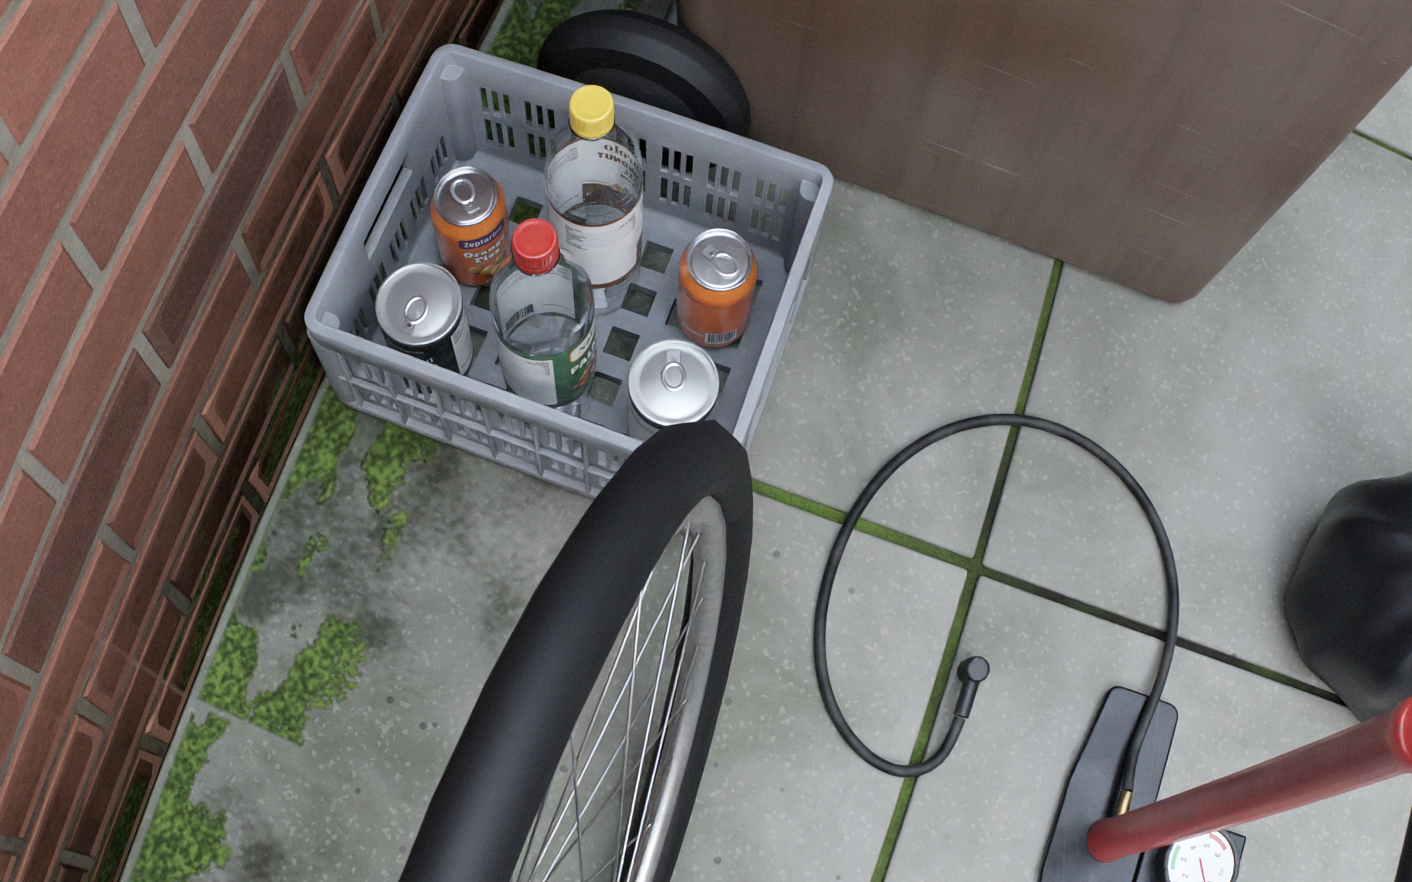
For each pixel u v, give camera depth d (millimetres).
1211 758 1217
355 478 1268
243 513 1201
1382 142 1448
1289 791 797
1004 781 1205
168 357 956
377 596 1235
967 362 1331
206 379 1034
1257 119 1033
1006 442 1313
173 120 847
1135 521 1288
